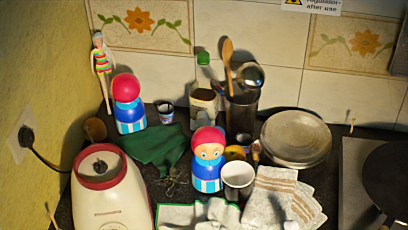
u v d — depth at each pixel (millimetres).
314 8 1213
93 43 1422
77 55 1329
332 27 1246
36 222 1176
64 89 1270
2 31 928
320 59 1326
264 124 1390
